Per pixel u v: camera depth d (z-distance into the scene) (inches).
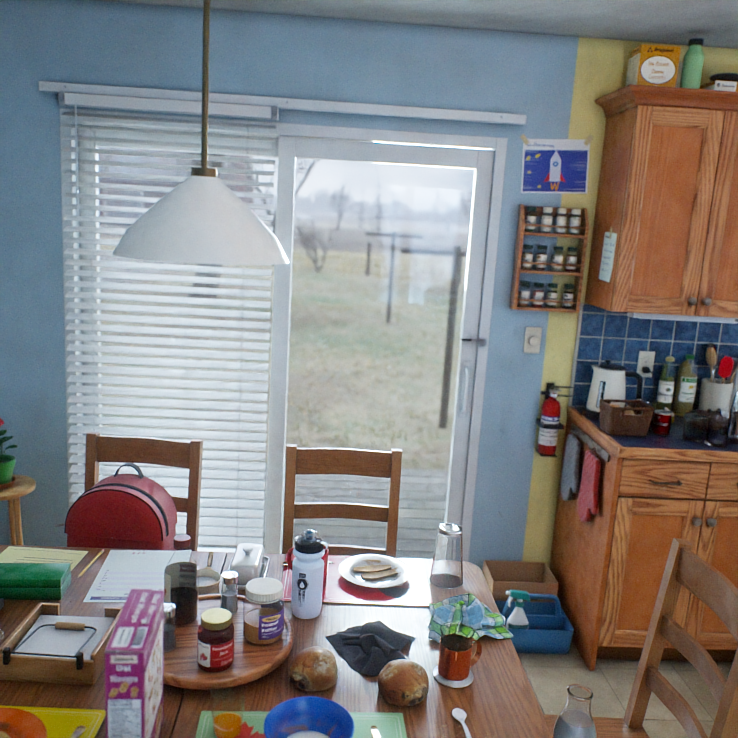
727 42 115.57
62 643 59.55
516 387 128.87
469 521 133.53
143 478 88.63
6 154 117.12
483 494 132.60
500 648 65.54
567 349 127.92
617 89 119.55
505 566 133.36
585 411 122.92
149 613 48.20
